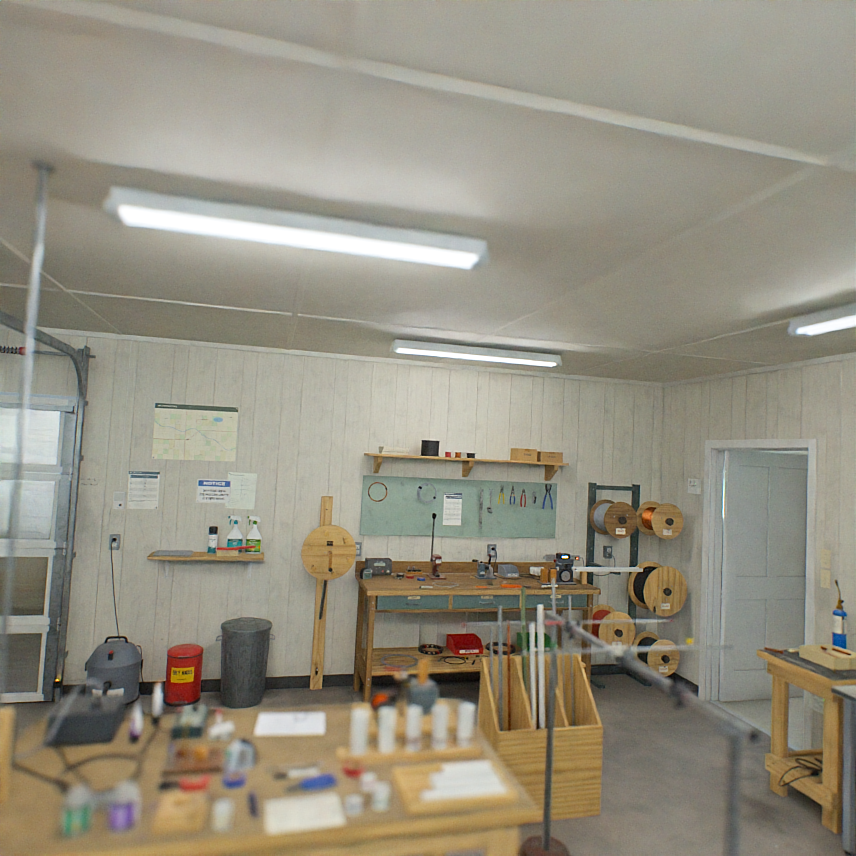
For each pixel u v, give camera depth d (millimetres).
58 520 4394
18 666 4306
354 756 2000
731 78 1238
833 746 3269
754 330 3400
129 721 2208
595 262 2409
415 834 1741
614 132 1461
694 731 4393
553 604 3598
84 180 1886
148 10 1128
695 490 5191
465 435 5246
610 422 5596
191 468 4690
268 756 2008
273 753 2029
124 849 1521
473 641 5127
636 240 2153
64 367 4499
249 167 1742
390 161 1663
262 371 4848
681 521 5166
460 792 1786
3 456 4333
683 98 1313
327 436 4955
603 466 5561
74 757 1940
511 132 1485
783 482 5221
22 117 1531
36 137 1630
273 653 4787
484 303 3133
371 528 4993
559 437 5464
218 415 4752
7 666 4289
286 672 4805
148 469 4614
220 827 1613
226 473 4752
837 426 3973
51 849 1502
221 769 1895
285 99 1393
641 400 5685
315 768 1947
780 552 5186
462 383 5258
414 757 2035
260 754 2018
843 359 3942
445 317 3493
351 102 1392
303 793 1802
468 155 1608
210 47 1224
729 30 1104
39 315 4033
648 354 4292
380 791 1741
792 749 4185
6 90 1414
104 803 1675
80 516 4488
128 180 1870
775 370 4481
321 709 2393
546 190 1792
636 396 5673
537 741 3211
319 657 4830
